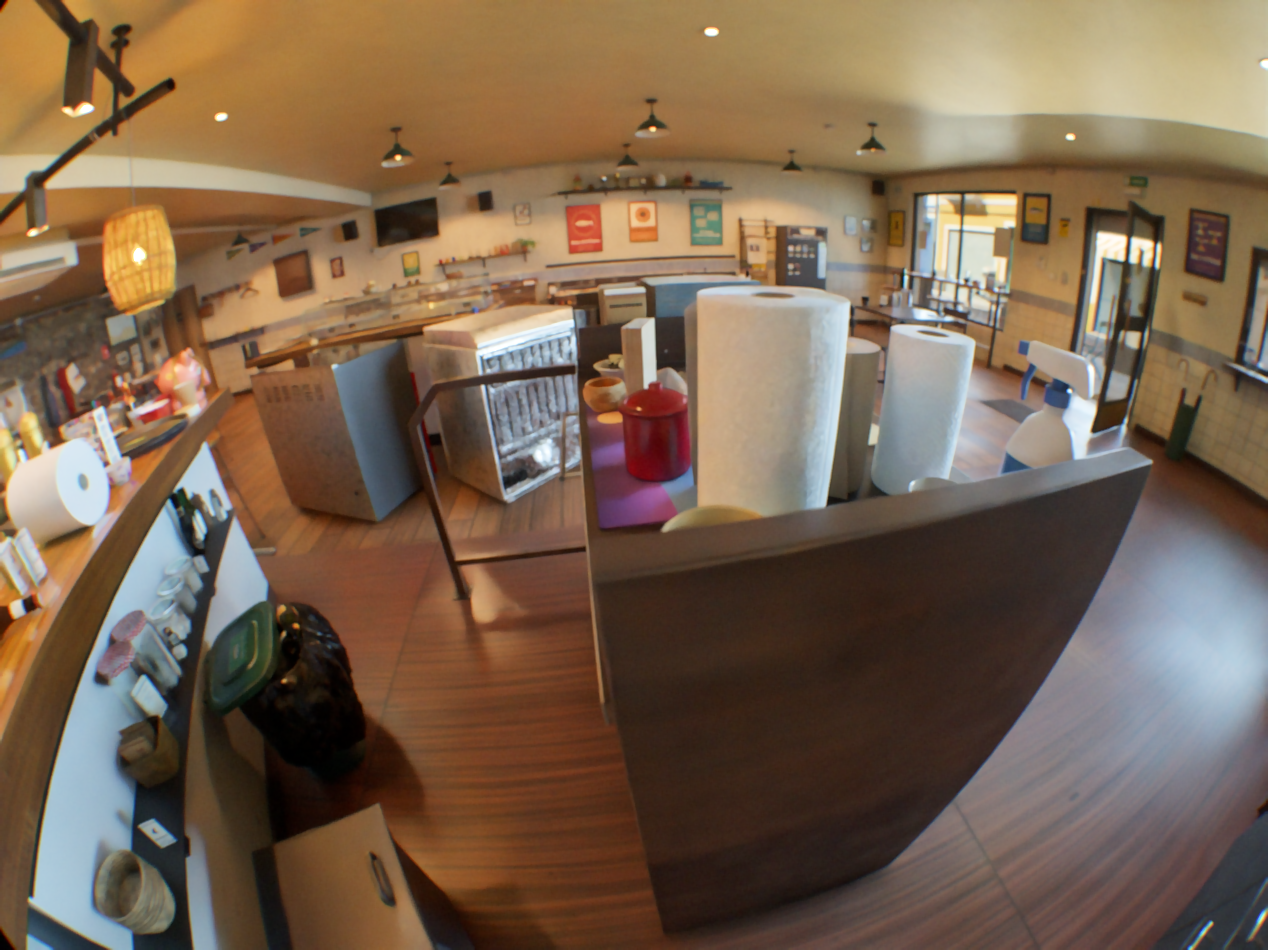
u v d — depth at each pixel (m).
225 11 0.729
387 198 5.332
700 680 0.304
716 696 0.316
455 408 2.467
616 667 0.283
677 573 0.257
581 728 1.316
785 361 0.371
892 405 0.584
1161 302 2.633
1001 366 5.020
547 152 4.927
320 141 2.634
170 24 0.596
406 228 5.505
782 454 0.411
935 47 1.719
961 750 0.514
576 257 6.288
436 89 2.337
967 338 0.535
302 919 0.427
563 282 6.371
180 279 4.827
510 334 2.282
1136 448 2.863
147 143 1.283
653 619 0.269
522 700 1.408
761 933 0.743
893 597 0.306
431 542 2.233
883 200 6.564
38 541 0.420
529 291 5.961
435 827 0.978
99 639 0.467
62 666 0.278
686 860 0.489
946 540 0.292
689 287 1.175
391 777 1.099
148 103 0.680
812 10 1.590
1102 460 0.338
